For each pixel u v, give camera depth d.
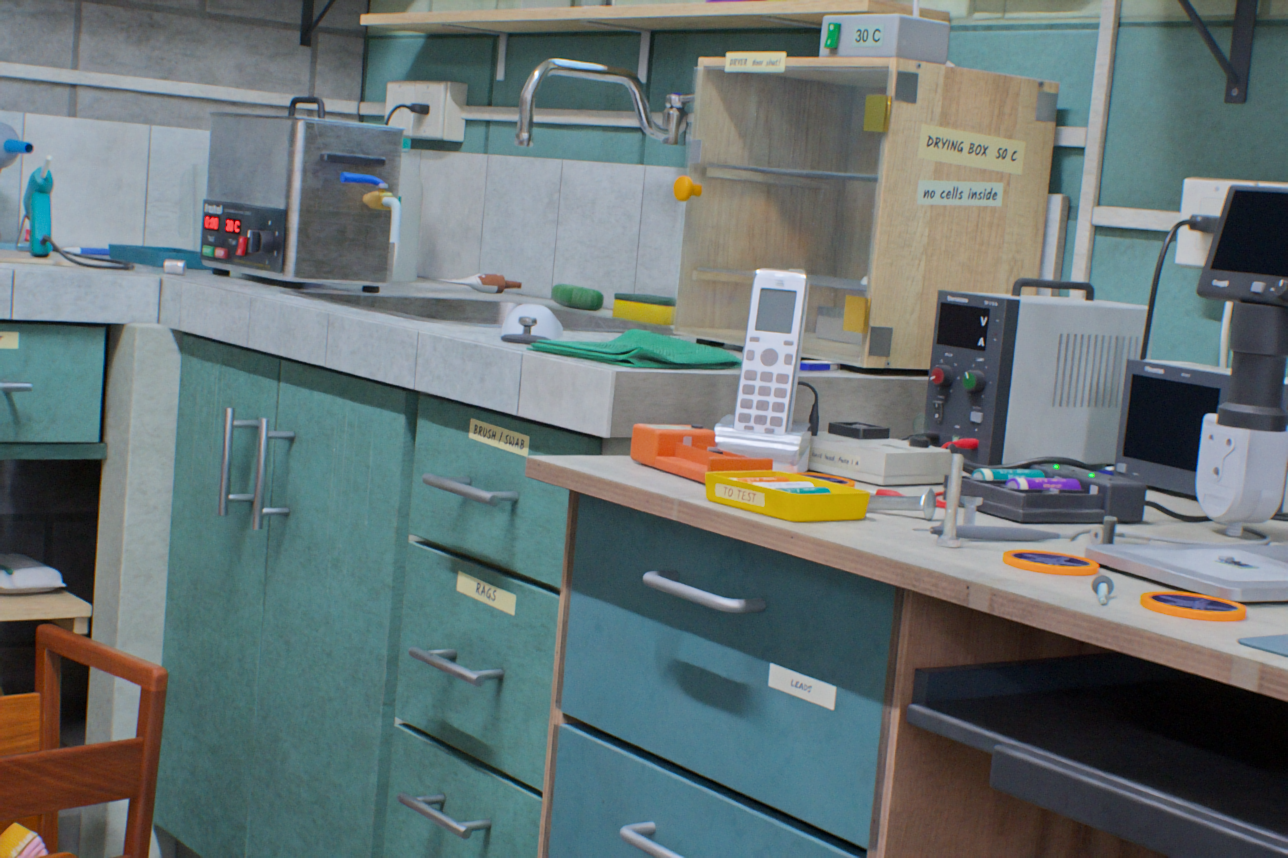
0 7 3.099
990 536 1.532
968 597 1.361
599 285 2.891
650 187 2.796
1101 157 2.177
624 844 1.737
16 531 3.232
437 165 3.243
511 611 2.063
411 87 3.244
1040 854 1.582
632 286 2.829
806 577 1.552
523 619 2.046
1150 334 2.062
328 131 2.671
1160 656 1.234
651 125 2.644
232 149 2.787
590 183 2.909
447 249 3.219
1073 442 2.012
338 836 2.352
